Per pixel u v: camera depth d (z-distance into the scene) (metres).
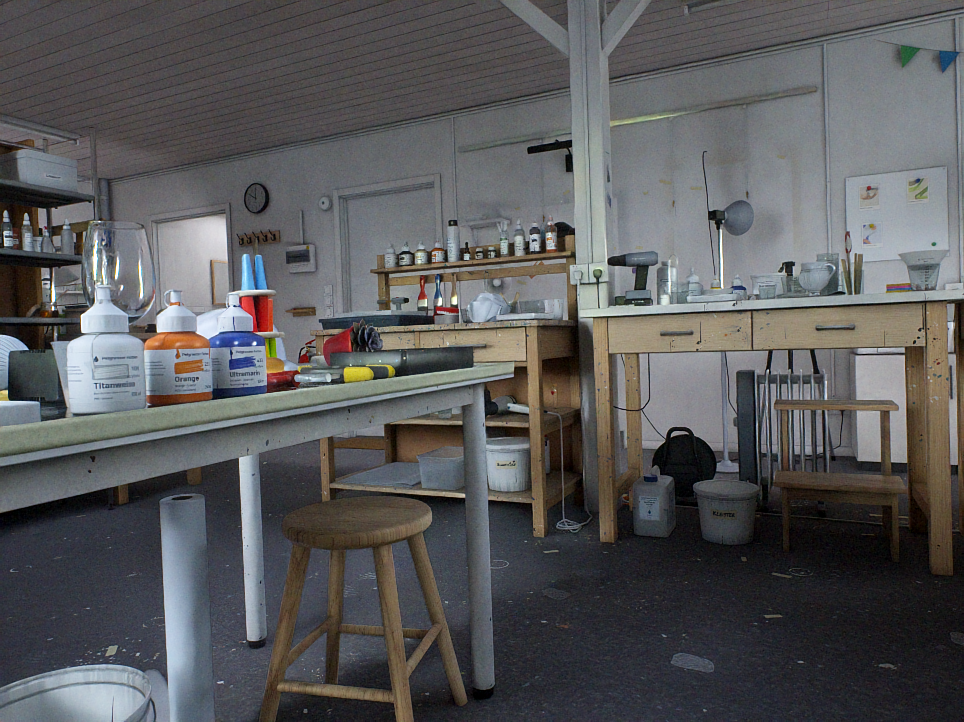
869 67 3.951
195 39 3.779
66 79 4.265
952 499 3.002
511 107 4.923
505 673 1.597
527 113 4.872
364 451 4.917
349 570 2.357
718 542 2.498
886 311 2.146
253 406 0.803
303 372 1.117
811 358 3.916
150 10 3.439
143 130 5.310
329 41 3.867
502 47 4.031
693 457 3.064
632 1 2.892
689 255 4.425
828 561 2.273
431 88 4.648
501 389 3.331
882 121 3.932
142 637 1.870
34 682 1.133
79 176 6.607
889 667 1.559
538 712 1.427
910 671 1.538
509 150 4.942
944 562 2.103
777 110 4.169
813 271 2.350
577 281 2.948
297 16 3.557
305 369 1.115
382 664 1.664
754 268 4.258
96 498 3.671
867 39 3.950
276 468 4.360
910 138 3.876
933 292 2.056
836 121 4.033
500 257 3.188
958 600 1.918
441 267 3.365
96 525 3.096
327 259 5.687
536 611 1.950
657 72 4.455
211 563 2.490
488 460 2.841
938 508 2.104
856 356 3.587
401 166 5.342
